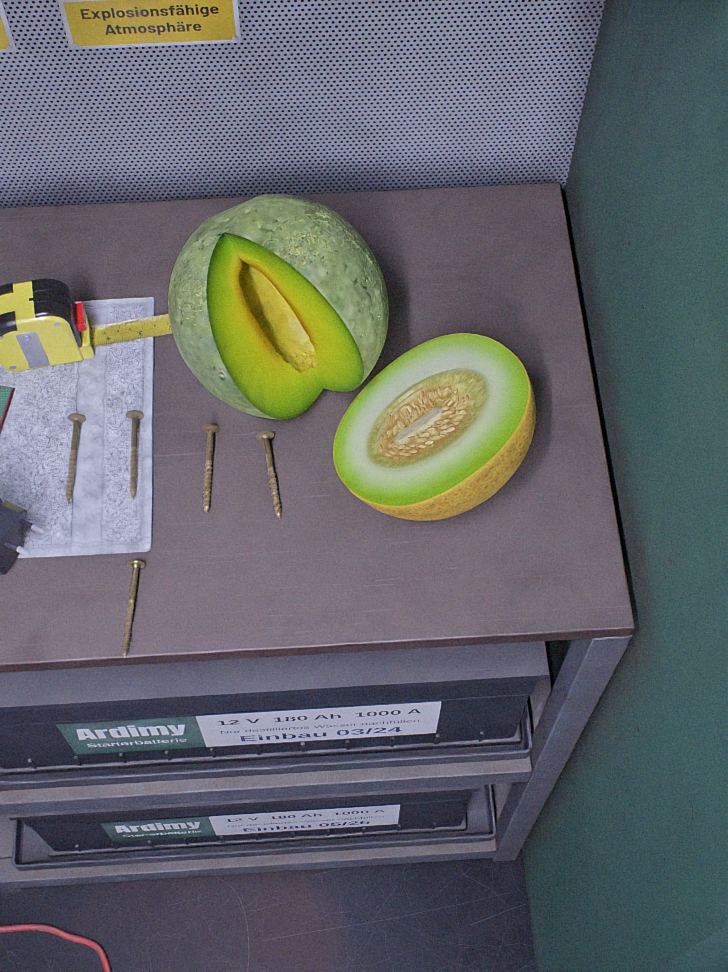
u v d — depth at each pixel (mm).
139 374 1031
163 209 1112
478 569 961
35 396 1021
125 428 1008
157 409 1021
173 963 1609
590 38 1013
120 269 1083
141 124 1064
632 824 1038
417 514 911
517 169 1143
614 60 962
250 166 1117
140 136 1077
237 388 924
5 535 887
